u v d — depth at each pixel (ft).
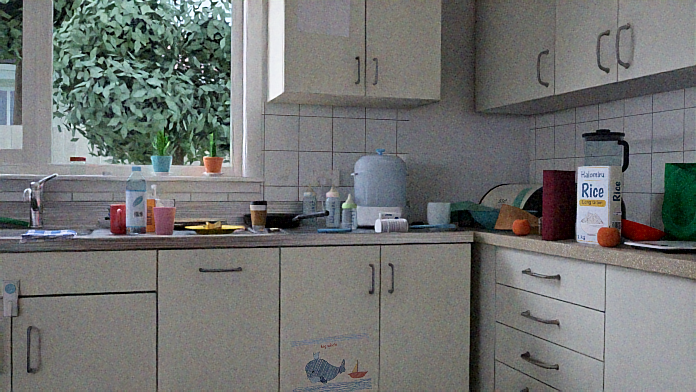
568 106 9.285
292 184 9.266
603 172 6.281
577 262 6.422
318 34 8.258
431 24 8.734
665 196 6.350
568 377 6.545
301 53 8.195
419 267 7.776
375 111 9.631
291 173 9.259
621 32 7.037
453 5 10.025
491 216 8.098
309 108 9.323
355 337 7.531
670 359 5.292
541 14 8.433
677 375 5.222
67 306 6.590
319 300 7.403
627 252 5.592
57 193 8.324
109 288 6.711
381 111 9.660
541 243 6.774
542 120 10.144
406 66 8.634
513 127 10.384
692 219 6.461
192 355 6.980
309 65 8.229
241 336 7.138
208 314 7.024
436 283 7.848
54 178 8.232
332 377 7.461
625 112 8.418
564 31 7.979
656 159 7.912
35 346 6.504
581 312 6.361
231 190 8.997
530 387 7.175
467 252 7.968
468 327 7.990
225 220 8.448
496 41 9.488
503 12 9.308
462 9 10.073
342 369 7.496
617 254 5.701
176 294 6.918
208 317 7.025
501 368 7.746
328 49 8.301
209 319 7.029
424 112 9.905
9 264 6.420
